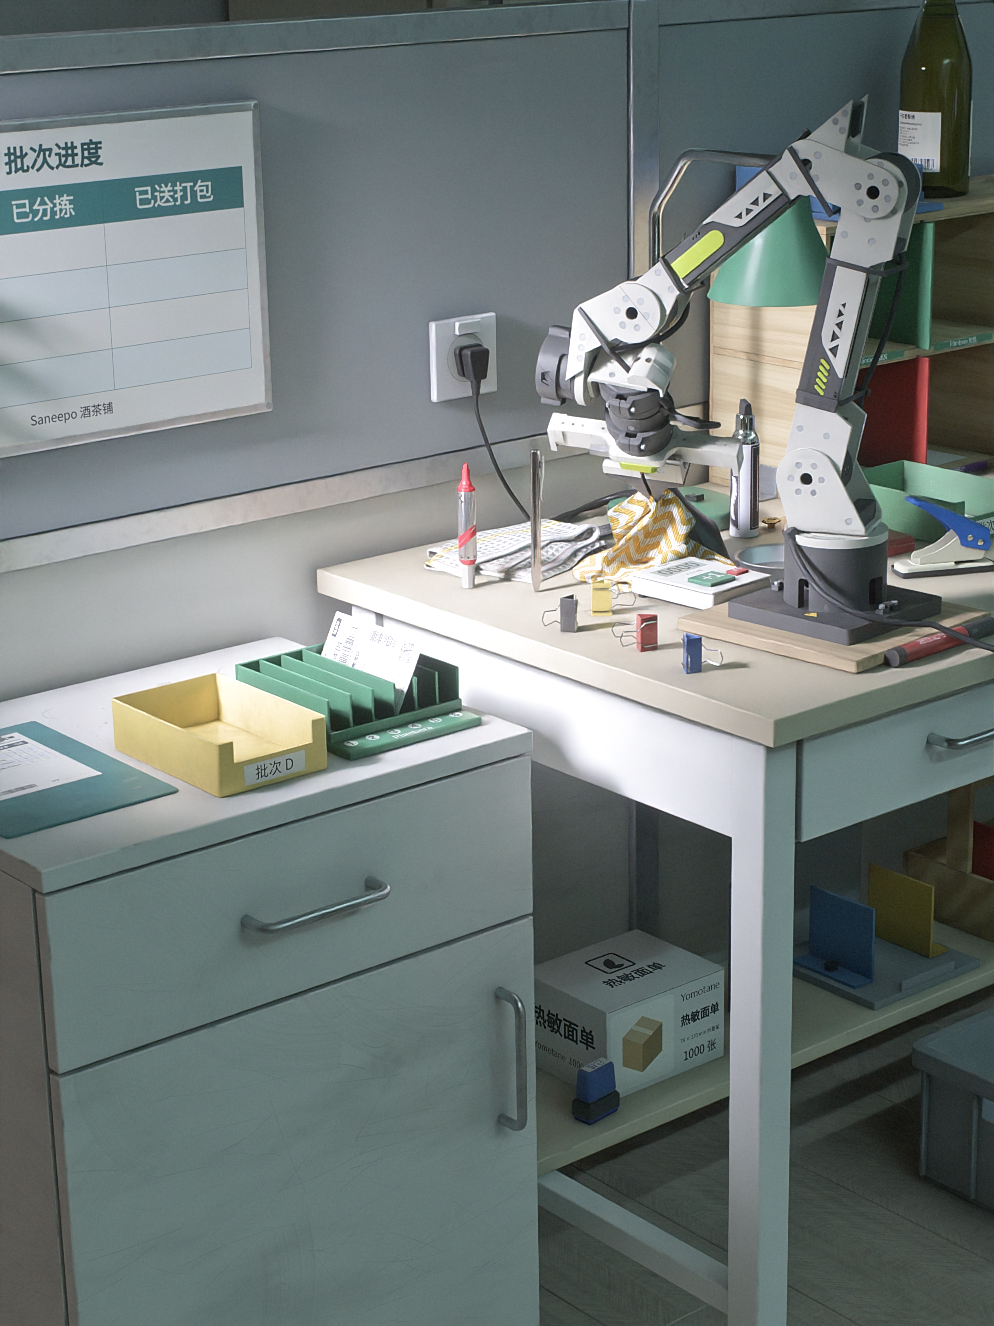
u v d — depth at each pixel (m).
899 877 3.000
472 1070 2.335
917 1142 3.001
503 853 2.300
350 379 2.581
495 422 2.716
